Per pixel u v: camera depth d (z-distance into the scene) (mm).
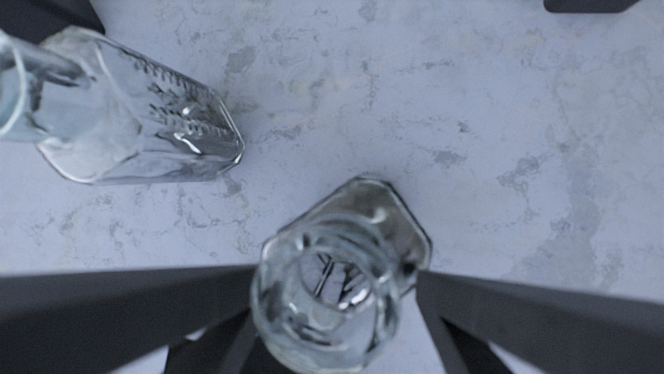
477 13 169
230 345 69
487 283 62
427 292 85
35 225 221
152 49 200
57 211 217
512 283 62
